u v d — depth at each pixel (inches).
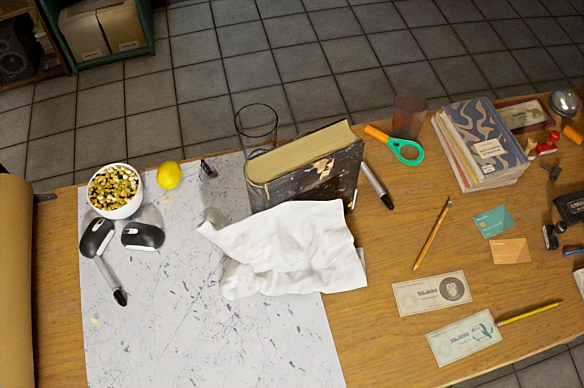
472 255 36.81
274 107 93.08
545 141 42.52
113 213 36.37
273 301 35.17
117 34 94.61
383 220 38.48
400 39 103.19
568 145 42.31
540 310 34.02
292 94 94.76
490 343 33.17
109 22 91.30
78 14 88.61
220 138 89.43
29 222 34.12
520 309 34.44
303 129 90.26
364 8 108.82
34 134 91.13
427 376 32.20
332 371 32.53
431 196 39.55
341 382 32.13
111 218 37.23
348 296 35.33
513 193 39.64
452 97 94.40
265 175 28.95
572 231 37.69
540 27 107.21
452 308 34.68
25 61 92.90
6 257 30.43
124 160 87.27
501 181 39.18
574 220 37.49
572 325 33.56
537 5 112.05
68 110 94.07
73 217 38.88
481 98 40.97
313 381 32.20
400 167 41.03
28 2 79.35
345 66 98.70
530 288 35.26
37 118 93.31
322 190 32.90
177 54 101.39
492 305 34.69
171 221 38.58
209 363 32.87
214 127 90.78
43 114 93.81
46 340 33.50
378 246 37.34
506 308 34.52
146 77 98.06
